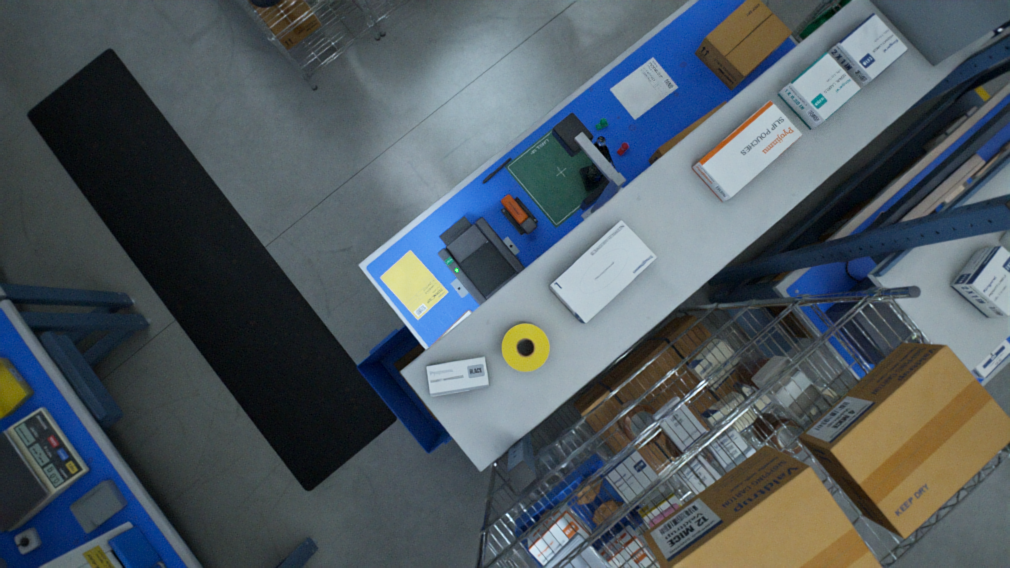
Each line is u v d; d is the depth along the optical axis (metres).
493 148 3.021
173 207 2.986
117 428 2.890
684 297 1.447
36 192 3.006
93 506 2.003
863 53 1.429
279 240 2.979
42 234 2.985
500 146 3.022
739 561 1.014
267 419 2.883
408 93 3.050
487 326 1.442
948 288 1.478
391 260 2.087
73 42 3.085
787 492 1.025
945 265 1.483
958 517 2.838
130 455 2.877
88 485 2.014
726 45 2.025
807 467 1.031
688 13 2.172
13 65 3.074
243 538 2.838
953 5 1.341
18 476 1.921
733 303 2.110
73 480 1.971
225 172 3.013
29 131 3.038
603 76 2.150
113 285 2.959
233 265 2.957
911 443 1.090
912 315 1.471
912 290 1.148
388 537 2.838
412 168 3.012
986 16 1.295
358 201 2.997
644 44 2.161
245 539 2.838
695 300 2.944
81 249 2.977
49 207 2.999
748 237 1.461
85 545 1.766
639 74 2.148
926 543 2.827
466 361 1.402
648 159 2.119
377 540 2.837
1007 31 3.078
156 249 2.966
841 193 2.690
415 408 2.832
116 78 3.054
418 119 3.037
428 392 1.427
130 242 2.970
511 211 2.061
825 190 2.996
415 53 3.071
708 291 2.948
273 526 2.844
